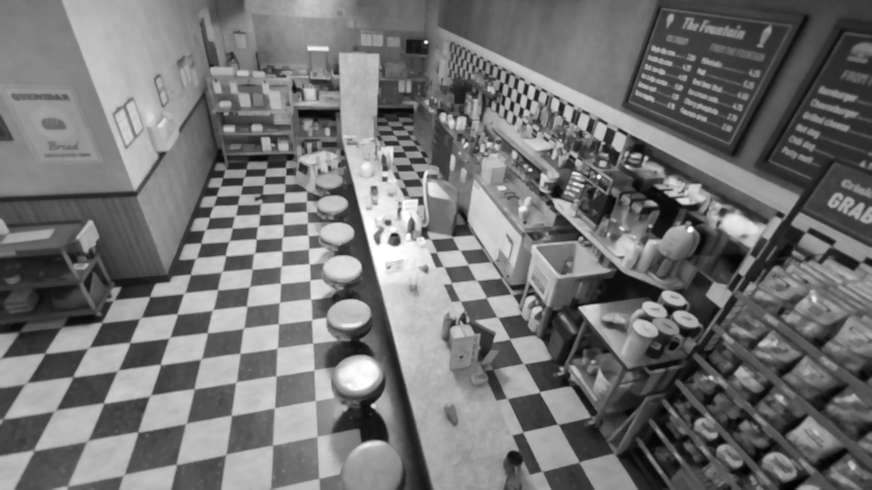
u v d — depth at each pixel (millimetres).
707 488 2451
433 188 5068
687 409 2478
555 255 3941
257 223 5191
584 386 3195
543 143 4564
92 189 3449
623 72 3066
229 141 6666
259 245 4799
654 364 2681
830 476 1774
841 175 1631
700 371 2388
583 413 3262
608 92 3238
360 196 4410
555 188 4525
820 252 2182
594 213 3558
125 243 3790
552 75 3955
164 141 4051
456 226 5532
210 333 3633
